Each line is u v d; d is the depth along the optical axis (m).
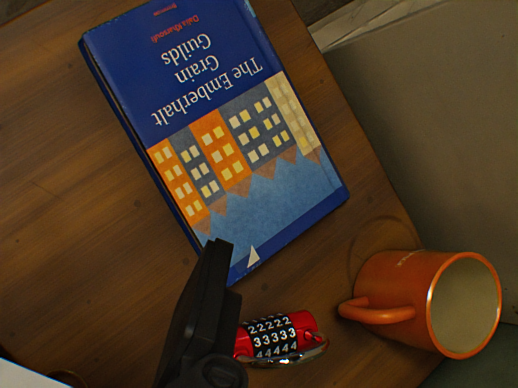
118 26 0.397
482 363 0.516
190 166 0.418
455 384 0.511
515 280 0.499
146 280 0.423
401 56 0.458
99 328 0.406
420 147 0.502
